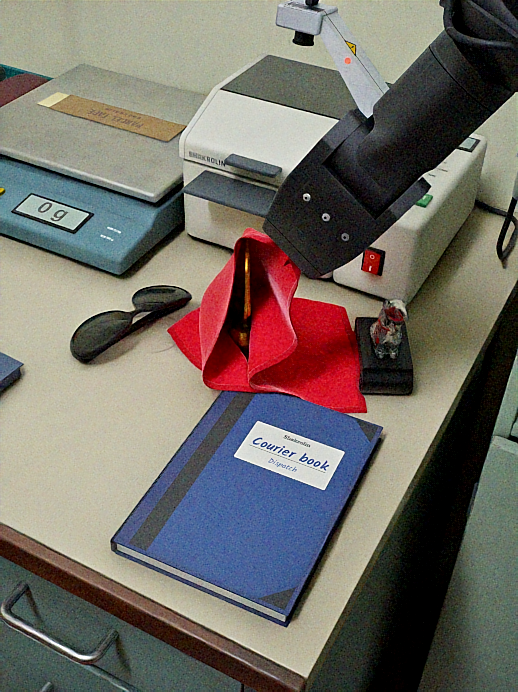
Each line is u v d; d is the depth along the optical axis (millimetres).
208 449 729
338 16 652
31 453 741
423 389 819
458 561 938
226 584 627
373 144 614
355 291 936
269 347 782
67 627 798
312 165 638
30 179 1009
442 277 961
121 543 653
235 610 630
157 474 727
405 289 888
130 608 634
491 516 874
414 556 1189
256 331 793
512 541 880
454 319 903
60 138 1038
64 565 655
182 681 745
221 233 966
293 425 754
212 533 662
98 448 748
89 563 657
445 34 573
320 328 881
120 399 795
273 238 697
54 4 1263
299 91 1079
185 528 665
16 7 1300
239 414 762
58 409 783
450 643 1029
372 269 885
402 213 626
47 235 950
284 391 793
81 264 959
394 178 620
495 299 932
